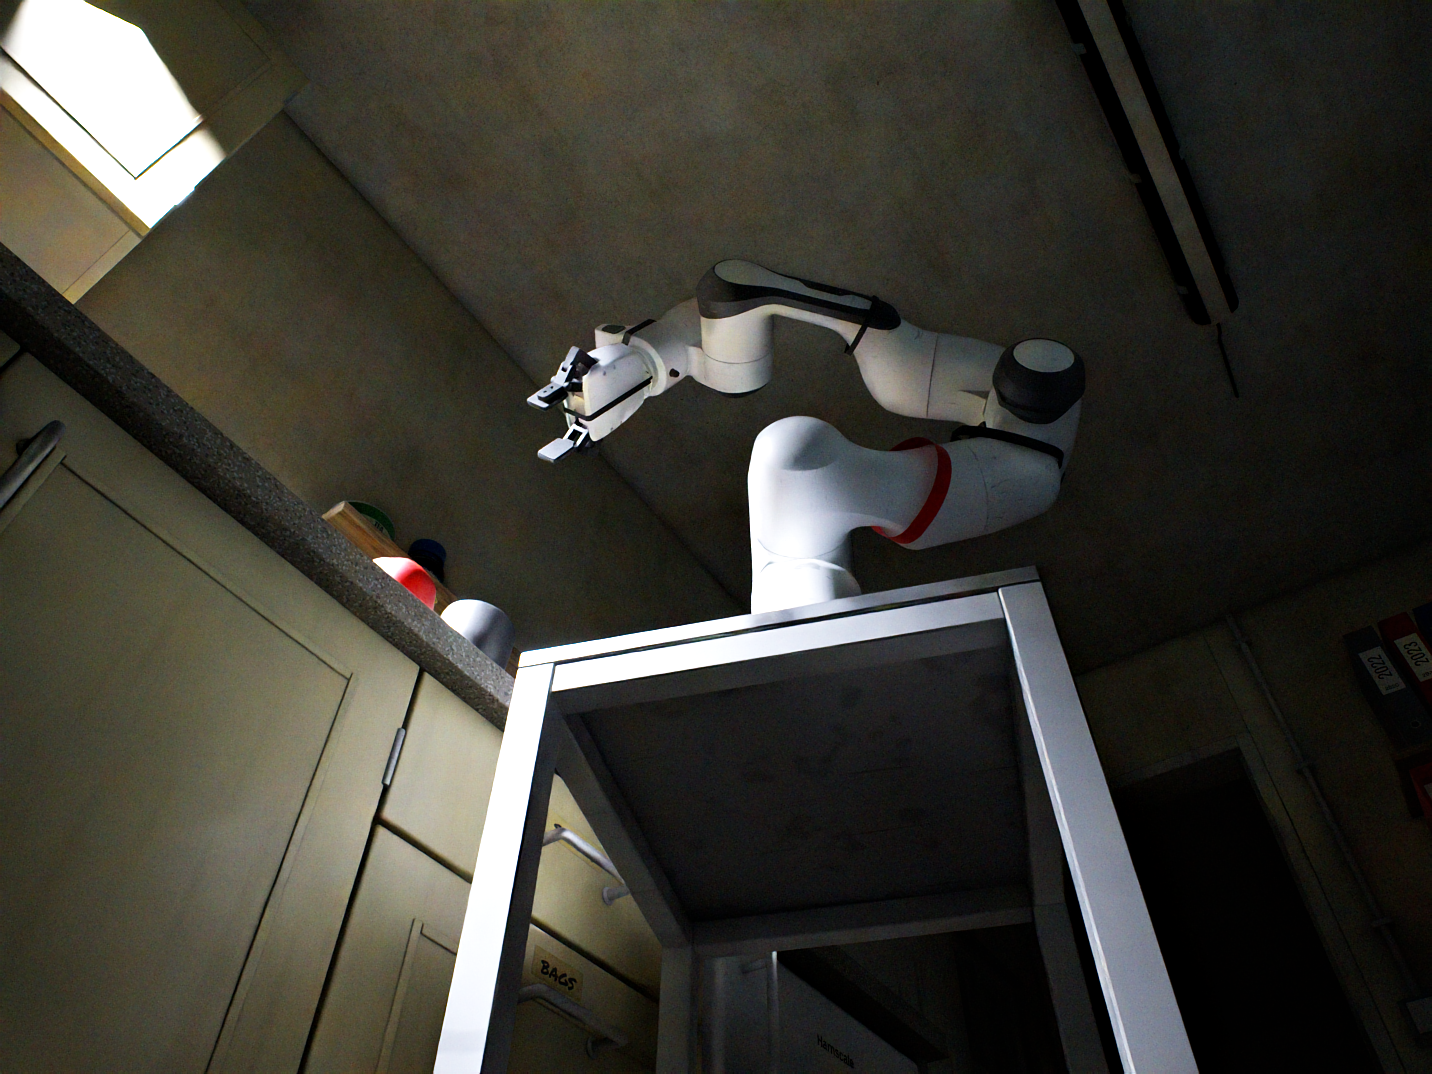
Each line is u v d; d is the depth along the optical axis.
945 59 2.035
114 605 0.666
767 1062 1.077
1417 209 2.213
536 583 2.173
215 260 1.742
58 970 0.540
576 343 2.486
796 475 0.998
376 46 2.033
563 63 2.053
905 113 2.108
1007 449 1.093
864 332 1.236
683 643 0.720
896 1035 1.392
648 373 1.306
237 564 0.771
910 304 2.401
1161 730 2.956
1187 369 2.501
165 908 0.607
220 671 0.716
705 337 1.304
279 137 2.063
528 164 2.193
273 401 1.719
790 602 0.935
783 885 0.930
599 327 1.358
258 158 1.971
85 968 0.552
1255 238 2.270
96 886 0.577
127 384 0.721
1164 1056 0.441
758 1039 1.082
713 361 1.314
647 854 0.875
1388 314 2.386
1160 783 2.898
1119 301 2.383
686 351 1.331
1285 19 1.964
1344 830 2.479
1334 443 2.637
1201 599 3.020
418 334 2.197
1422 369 2.483
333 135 2.154
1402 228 2.243
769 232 2.289
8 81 1.121
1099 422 2.610
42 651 0.610
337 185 2.173
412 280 2.271
